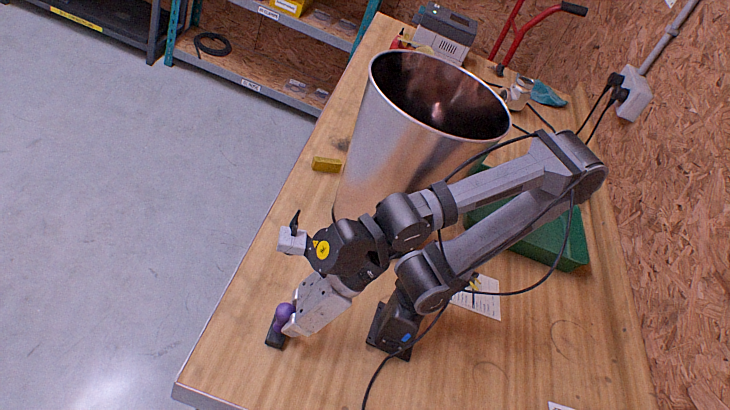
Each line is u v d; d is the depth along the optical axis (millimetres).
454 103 1089
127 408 1630
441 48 1817
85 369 1669
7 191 2024
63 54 2685
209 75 2970
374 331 954
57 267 1876
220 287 2038
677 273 1074
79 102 2484
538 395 980
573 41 2299
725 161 1069
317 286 817
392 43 1696
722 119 1130
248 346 858
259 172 2555
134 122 2512
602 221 1393
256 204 2403
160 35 2896
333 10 2837
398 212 727
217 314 880
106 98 2564
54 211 2031
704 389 895
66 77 2574
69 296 1817
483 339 1030
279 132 2820
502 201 1367
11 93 2382
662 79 1439
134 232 2084
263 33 3015
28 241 1909
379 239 731
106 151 2328
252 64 2976
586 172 779
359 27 2771
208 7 2988
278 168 2620
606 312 1205
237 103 2876
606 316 1196
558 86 2253
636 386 1022
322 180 1200
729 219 995
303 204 1126
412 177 937
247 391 806
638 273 1199
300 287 860
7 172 2084
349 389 864
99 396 1628
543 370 1026
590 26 2166
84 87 2567
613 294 1217
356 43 2631
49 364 1645
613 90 1508
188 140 2548
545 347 1069
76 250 1947
